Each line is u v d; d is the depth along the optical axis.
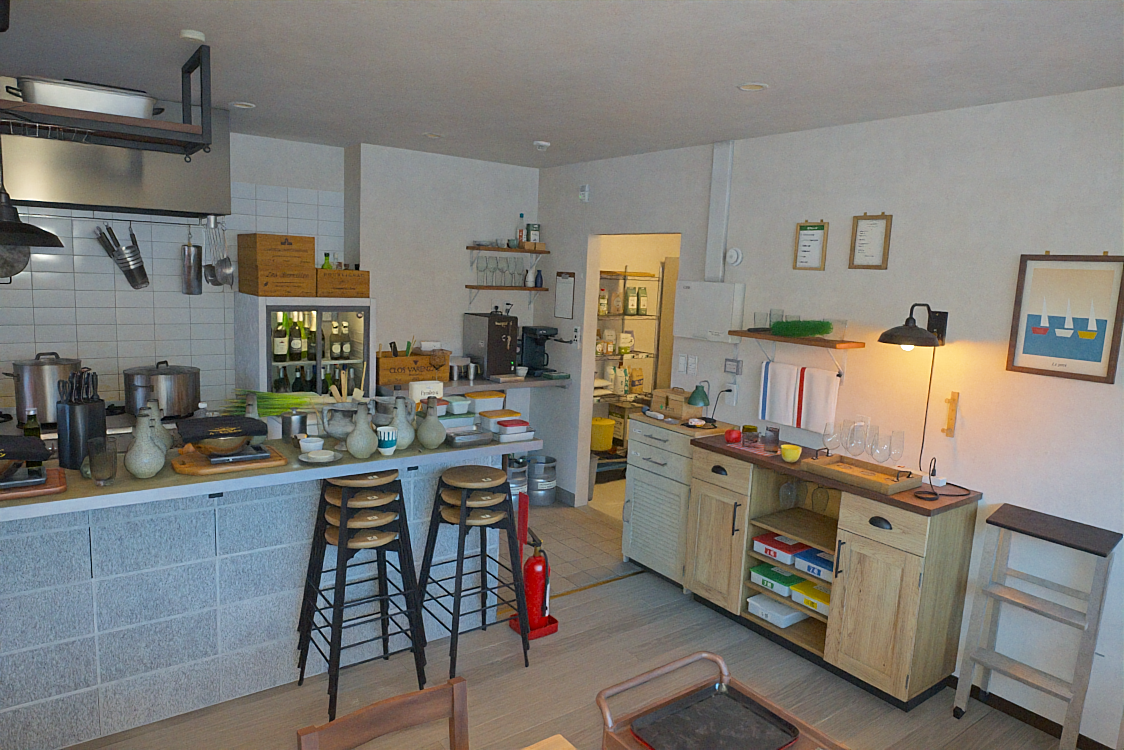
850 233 3.441
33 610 2.389
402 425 2.854
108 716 2.570
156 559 2.594
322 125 4.100
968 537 3.012
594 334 5.207
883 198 3.300
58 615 2.434
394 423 2.857
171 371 4.021
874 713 2.934
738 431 3.669
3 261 3.800
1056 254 2.750
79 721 2.517
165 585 2.624
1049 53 2.254
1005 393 2.920
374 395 4.606
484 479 3.006
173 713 2.702
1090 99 2.636
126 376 3.957
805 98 2.978
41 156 3.327
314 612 2.901
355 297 4.464
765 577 3.451
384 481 2.696
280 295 4.188
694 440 3.725
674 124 3.627
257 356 4.183
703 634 3.524
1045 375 2.783
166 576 2.622
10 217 2.221
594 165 4.959
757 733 1.627
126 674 2.587
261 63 2.825
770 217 3.808
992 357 2.954
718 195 4.041
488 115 3.621
